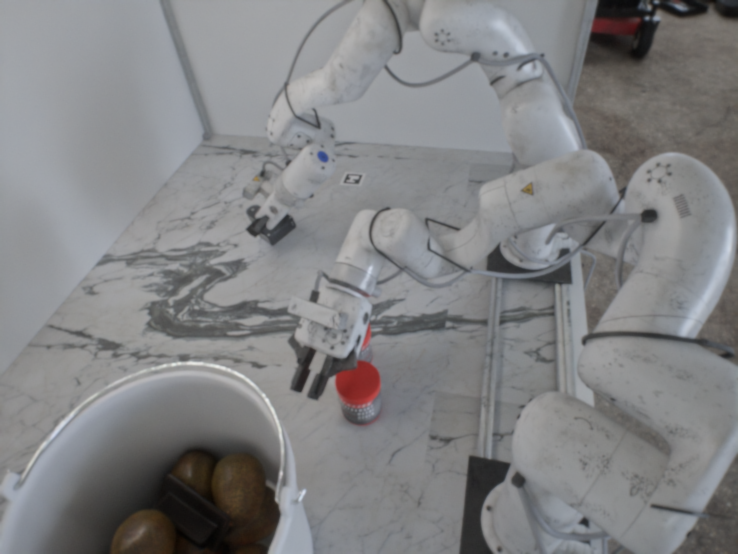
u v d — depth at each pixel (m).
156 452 0.670
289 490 0.465
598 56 3.754
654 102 3.196
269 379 0.907
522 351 0.911
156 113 1.319
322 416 0.846
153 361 0.954
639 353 0.451
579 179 0.589
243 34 1.306
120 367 0.949
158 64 1.301
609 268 2.177
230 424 0.662
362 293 0.778
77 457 0.571
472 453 0.781
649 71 3.521
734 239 0.465
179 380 0.594
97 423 0.579
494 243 0.681
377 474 0.768
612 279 2.130
